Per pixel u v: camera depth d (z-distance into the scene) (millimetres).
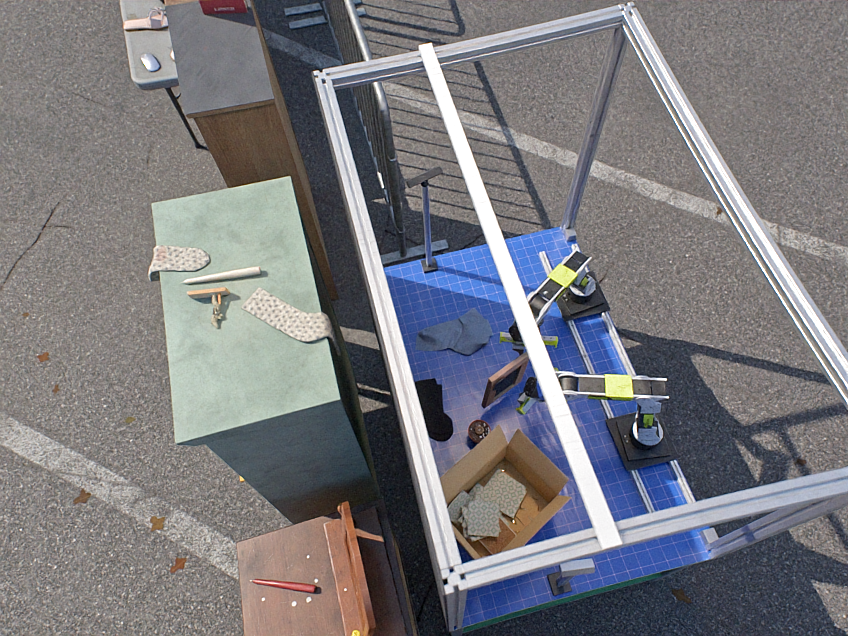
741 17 4396
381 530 2118
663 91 1758
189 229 1832
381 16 4509
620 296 3485
